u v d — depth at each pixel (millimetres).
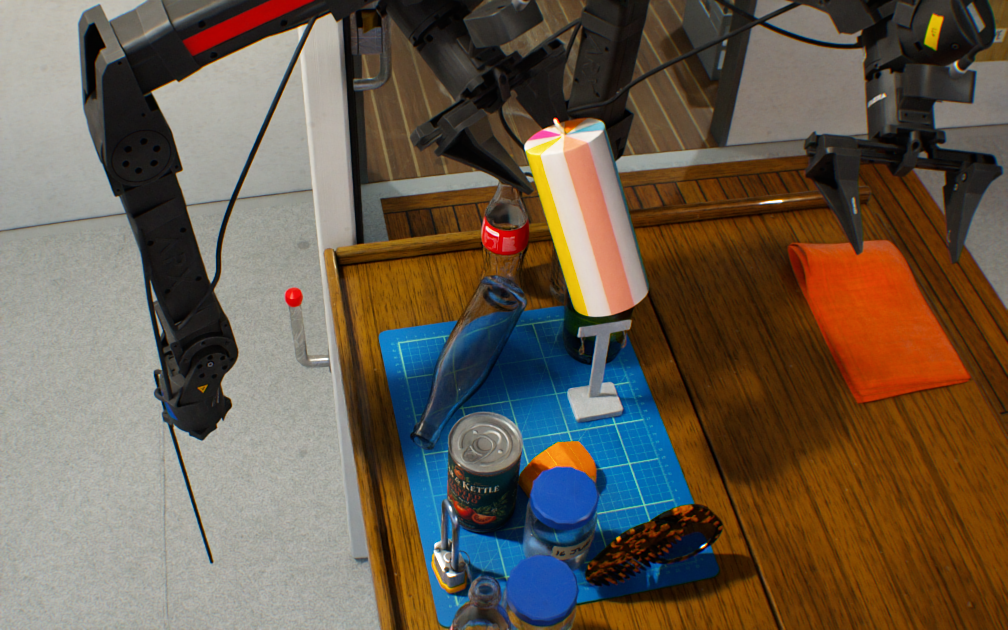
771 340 1184
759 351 1173
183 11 791
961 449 1078
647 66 2814
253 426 2043
